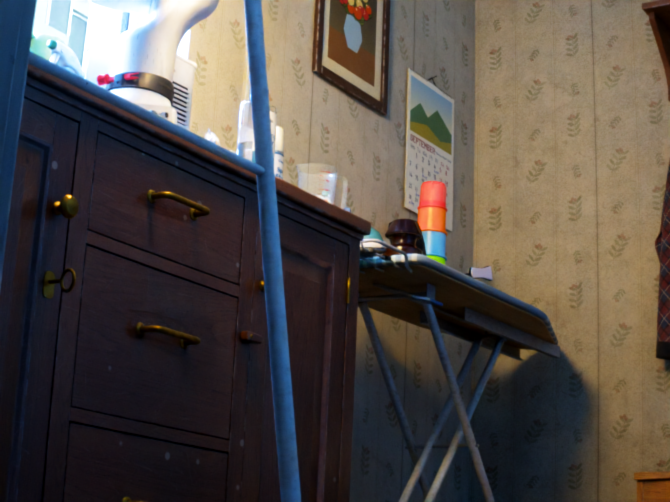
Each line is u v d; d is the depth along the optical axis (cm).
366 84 366.4
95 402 191.8
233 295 225.1
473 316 329.1
